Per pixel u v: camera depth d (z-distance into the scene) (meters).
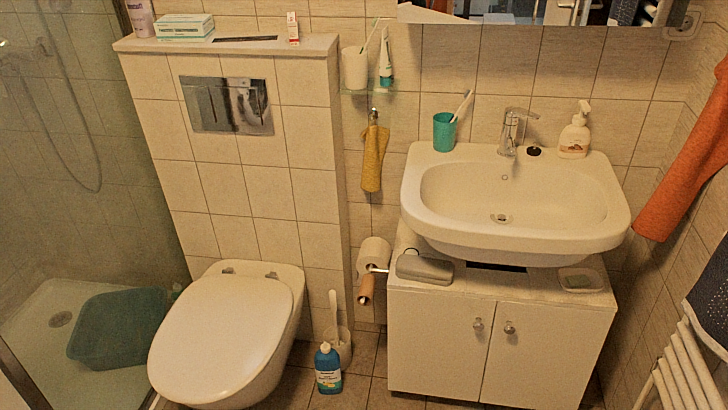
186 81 1.335
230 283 1.555
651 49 1.210
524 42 1.253
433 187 1.379
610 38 1.212
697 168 1.079
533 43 1.251
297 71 1.274
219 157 1.481
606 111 1.320
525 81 1.311
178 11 1.366
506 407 1.678
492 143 1.434
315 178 1.464
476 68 1.313
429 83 1.361
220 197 1.574
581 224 1.291
